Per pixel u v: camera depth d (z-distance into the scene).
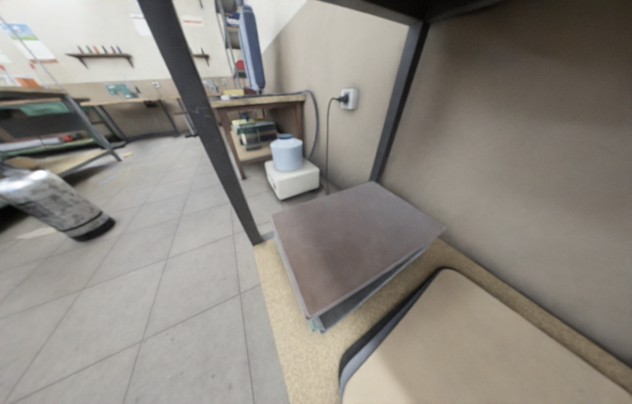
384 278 0.299
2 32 1.738
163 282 0.560
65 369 0.361
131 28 2.239
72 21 1.950
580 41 0.210
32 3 1.735
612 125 0.208
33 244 0.725
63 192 0.632
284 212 0.430
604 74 0.202
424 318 0.299
